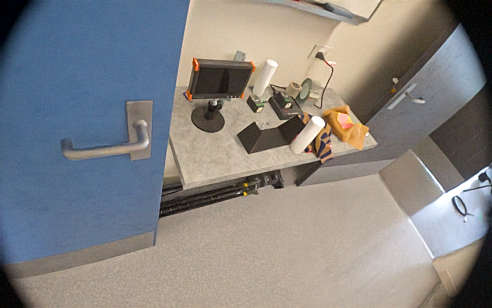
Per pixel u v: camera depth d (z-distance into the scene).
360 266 1.573
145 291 1.091
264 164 0.771
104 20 0.260
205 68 0.601
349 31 0.962
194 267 1.238
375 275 1.566
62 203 0.548
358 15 0.877
